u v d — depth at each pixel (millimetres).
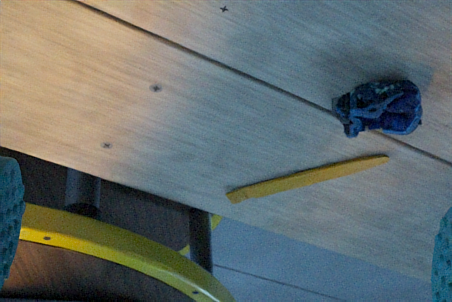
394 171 577
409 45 467
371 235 654
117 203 929
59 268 593
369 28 453
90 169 555
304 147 547
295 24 448
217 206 604
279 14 441
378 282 2628
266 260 2460
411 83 479
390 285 2652
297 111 513
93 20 438
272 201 602
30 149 533
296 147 546
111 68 471
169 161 552
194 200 596
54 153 538
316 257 2461
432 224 644
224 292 675
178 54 464
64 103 495
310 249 2416
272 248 2399
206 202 599
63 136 523
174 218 963
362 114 472
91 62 465
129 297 639
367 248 672
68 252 573
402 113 499
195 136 530
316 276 2569
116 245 580
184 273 623
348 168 562
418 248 676
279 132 531
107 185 897
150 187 578
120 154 542
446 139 547
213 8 435
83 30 444
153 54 462
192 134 528
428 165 573
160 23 442
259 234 2324
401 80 493
